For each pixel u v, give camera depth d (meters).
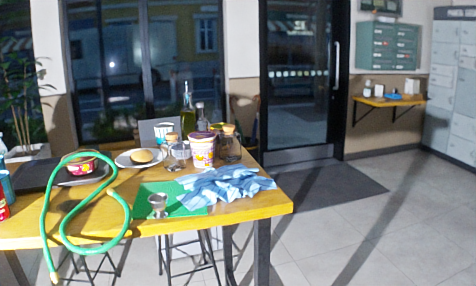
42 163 1.051
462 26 2.811
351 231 2.180
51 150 2.536
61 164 0.898
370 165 3.351
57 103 2.437
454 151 3.183
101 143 2.799
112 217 0.723
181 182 0.876
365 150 3.538
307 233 2.195
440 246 1.883
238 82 2.857
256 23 2.732
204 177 0.881
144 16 2.569
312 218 2.386
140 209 0.758
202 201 0.791
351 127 3.376
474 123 2.862
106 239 0.672
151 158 1.064
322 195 2.734
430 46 3.386
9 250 1.113
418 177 2.982
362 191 2.764
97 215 0.729
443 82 3.231
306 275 1.768
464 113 2.986
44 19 2.191
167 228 0.708
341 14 3.055
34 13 2.147
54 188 0.866
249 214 0.760
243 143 2.904
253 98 2.841
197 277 1.778
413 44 2.977
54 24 2.232
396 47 2.938
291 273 1.794
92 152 0.970
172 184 0.898
